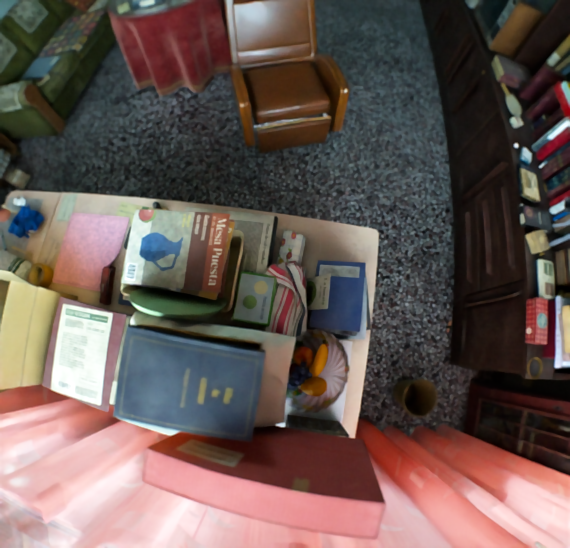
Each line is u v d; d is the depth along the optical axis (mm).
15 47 1477
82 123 2035
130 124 2022
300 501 366
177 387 448
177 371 453
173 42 1623
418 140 2028
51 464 466
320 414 833
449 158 1994
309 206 1880
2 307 814
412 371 1669
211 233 753
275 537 444
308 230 1048
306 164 1949
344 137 2009
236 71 1472
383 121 2056
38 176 1924
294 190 1903
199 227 755
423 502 687
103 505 500
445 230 1870
